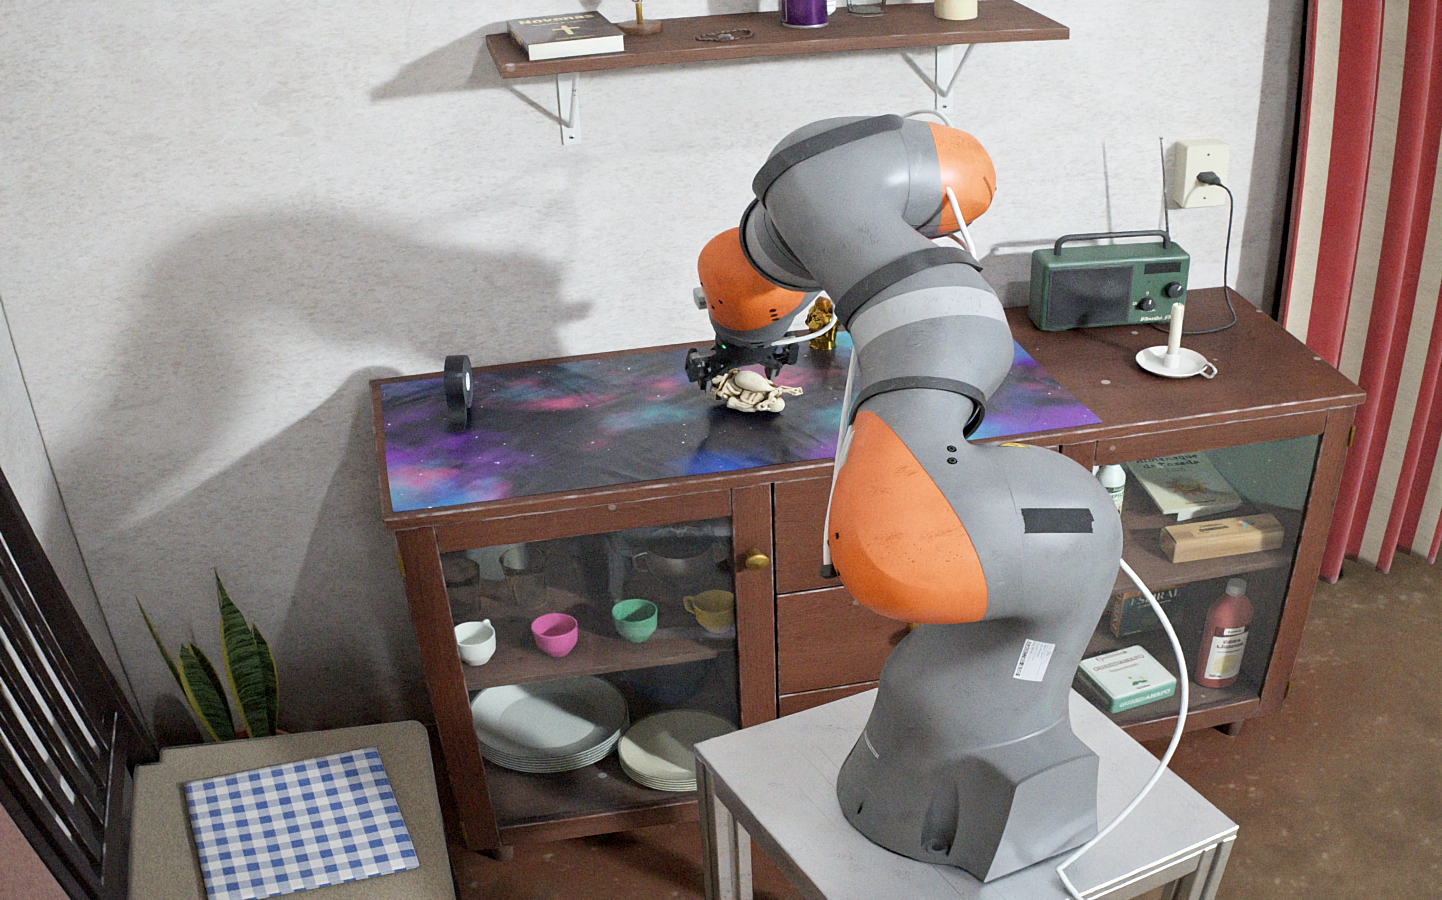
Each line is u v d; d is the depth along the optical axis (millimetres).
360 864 1795
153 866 1796
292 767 1963
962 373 1342
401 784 1942
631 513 2001
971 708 1365
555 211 2219
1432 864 2239
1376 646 2781
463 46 2051
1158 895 2250
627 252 2279
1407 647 2770
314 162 2102
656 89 2143
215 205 2106
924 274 1381
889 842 1449
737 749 1603
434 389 2242
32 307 2129
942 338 1351
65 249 2091
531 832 2300
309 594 2508
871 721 1475
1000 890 1394
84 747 1764
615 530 2011
